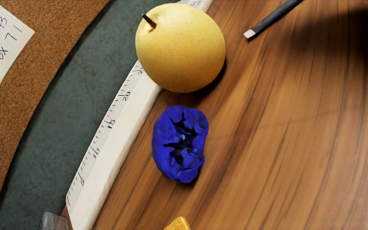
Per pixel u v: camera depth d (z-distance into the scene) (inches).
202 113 6.12
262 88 5.33
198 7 10.62
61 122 11.45
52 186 11.40
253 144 4.72
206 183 5.13
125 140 8.63
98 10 11.48
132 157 8.41
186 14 5.45
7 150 9.16
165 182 6.24
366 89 3.09
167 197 5.84
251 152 4.65
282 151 4.07
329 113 3.59
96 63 12.36
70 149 12.02
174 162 4.94
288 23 5.68
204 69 5.94
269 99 4.99
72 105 11.78
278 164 3.99
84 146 12.63
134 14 13.40
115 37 12.86
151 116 8.96
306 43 4.83
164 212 5.60
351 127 3.09
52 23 9.84
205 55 5.68
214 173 5.12
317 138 3.58
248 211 3.92
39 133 10.60
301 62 4.71
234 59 6.83
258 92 5.38
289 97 4.56
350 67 3.56
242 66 6.36
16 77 9.08
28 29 8.98
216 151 5.45
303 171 3.50
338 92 3.60
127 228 6.34
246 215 3.90
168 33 5.36
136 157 8.18
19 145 9.83
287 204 3.40
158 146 4.69
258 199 3.91
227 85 6.45
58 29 10.16
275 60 5.43
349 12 4.01
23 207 10.10
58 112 11.25
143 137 8.56
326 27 4.48
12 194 9.61
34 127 10.36
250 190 4.16
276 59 5.42
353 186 2.61
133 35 13.68
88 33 11.64
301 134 3.91
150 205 6.16
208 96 6.86
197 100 7.19
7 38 8.29
